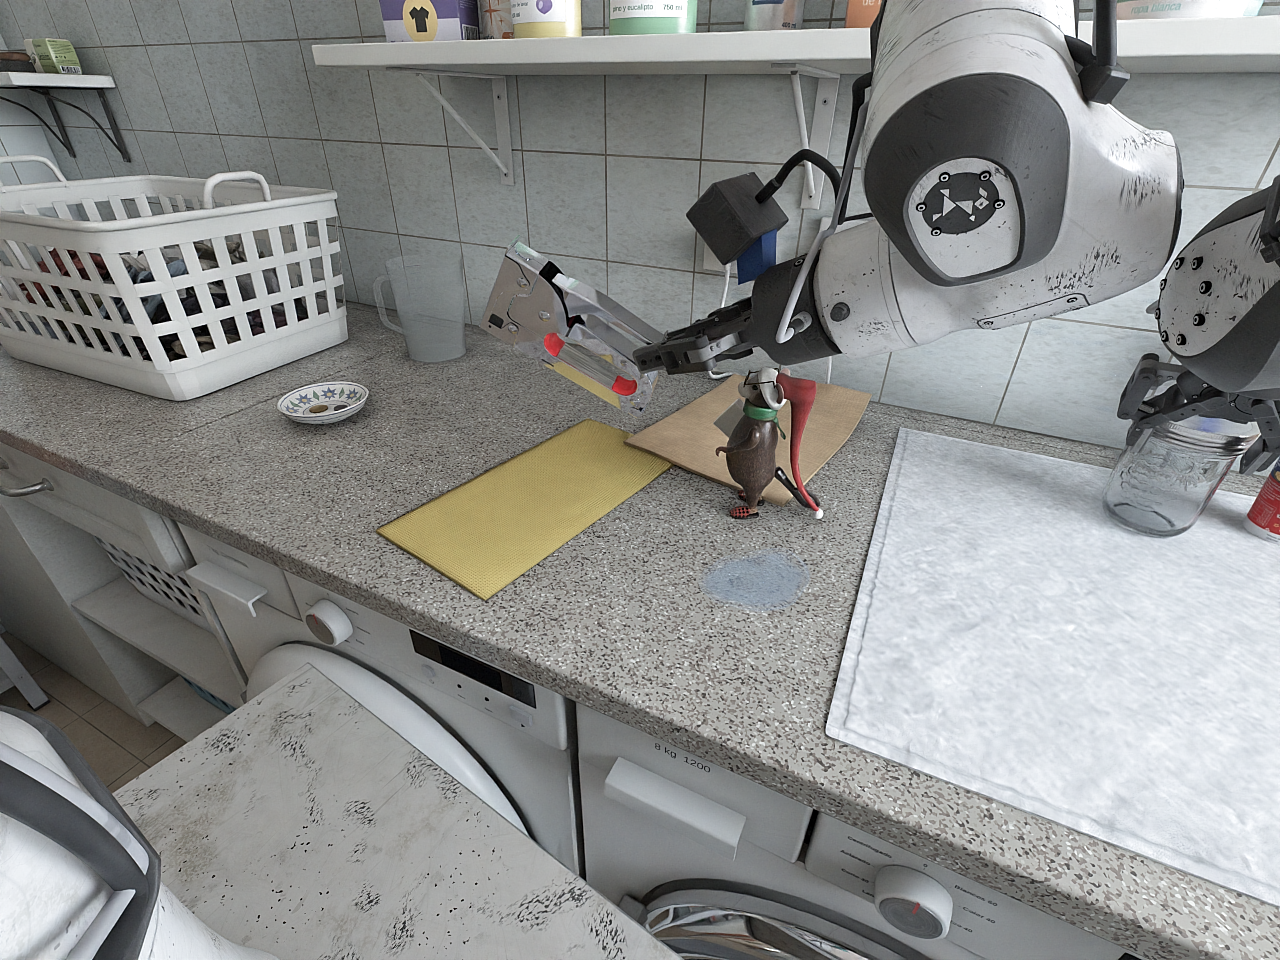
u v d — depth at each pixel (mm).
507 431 784
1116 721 421
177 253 1173
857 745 402
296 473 688
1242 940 312
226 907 329
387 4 774
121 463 701
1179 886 333
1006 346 771
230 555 729
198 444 742
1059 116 259
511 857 353
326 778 392
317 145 1122
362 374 939
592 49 600
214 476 680
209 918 324
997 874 348
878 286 371
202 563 766
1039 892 340
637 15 631
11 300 864
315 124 1101
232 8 1063
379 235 1156
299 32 1025
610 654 468
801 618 504
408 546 572
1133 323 701
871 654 470
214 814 372
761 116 773
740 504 648
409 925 323
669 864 607
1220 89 586
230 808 375
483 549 571
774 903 537
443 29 764
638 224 914
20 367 943
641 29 636
